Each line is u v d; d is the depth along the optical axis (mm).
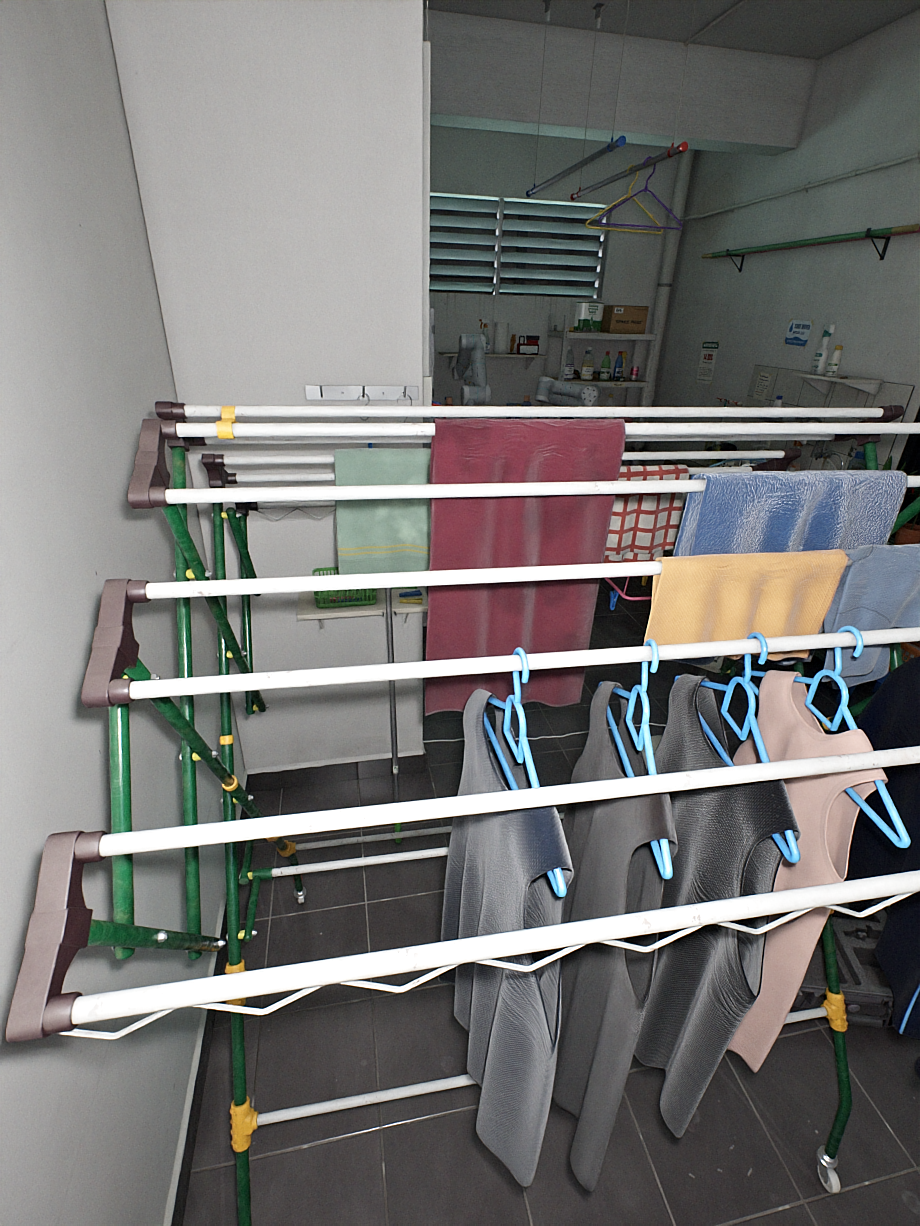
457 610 876
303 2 1322
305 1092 1429
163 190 1424
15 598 773
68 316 987
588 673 3141
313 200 1491
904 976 862
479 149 4250
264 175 1449
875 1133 1388
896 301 2981
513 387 5069
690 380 4736
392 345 1681
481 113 3157
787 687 744
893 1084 1479
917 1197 1288
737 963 633
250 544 1864
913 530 2771
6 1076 688
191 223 1464
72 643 924
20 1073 715
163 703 672
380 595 1912
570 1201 1267
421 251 1589
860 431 870
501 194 4403
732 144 3501
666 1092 827
